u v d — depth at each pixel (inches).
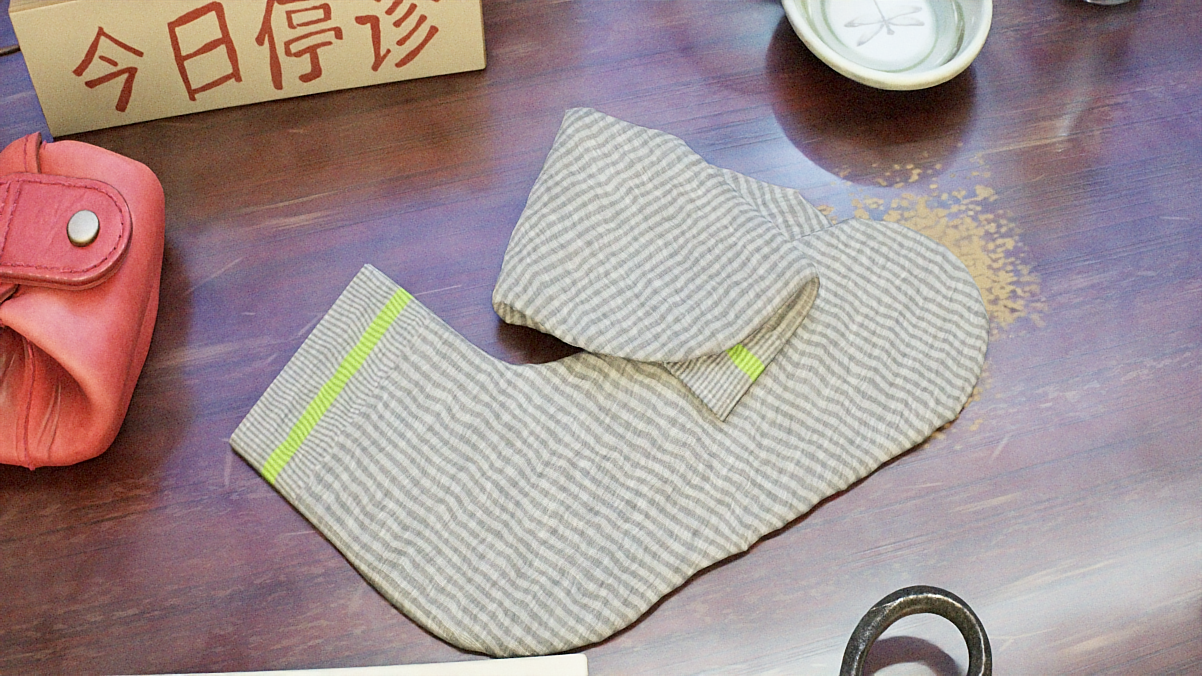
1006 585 17.03
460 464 17.88
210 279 19.69
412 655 16.68
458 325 19.21
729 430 18.05
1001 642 16.63
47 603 17.01
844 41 21.53
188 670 16.56
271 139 21.08
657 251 19.15
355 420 18.24
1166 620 16.70
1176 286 19.44
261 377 18.80
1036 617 16.79
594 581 17.00
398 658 16.66
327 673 16.21
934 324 18.88
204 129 21.23
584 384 18.44
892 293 19.11
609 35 22.12
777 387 18.34
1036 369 18.72
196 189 20.58
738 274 18.71
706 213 19.39
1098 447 18.05
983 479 17.83
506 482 17.74
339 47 20.93
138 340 18.53
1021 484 17.78
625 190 19.62
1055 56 21.88
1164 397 18.44
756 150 20.82
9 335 17.73
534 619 16.74
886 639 16.70
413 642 16.77
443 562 17.15
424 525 17.42
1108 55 21.91
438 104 21.39
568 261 18.99
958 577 17.11
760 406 18.25
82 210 17.70
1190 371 18.66
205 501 17.80
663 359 18.16
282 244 20.00
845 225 19.70
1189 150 20.83
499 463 17.89
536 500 17.60
